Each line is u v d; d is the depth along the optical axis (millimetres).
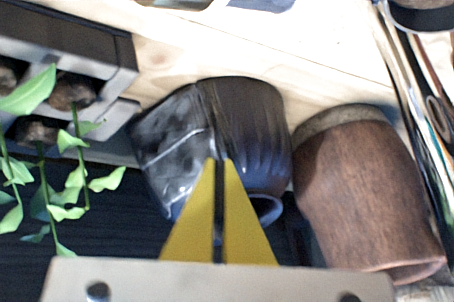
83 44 485
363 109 703
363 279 176
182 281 171
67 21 487
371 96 704
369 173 657
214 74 603
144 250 750
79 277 169
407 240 637
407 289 1247
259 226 223
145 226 768
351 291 172
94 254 706
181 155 585
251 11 537
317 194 677
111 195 759
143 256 745
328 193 668
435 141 447
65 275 169
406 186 662
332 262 669
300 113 702
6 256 642
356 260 640
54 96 494
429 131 452
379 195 650
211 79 603
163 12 515
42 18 472
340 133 682
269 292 170
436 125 452
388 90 701
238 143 585
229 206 230
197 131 585
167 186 586
